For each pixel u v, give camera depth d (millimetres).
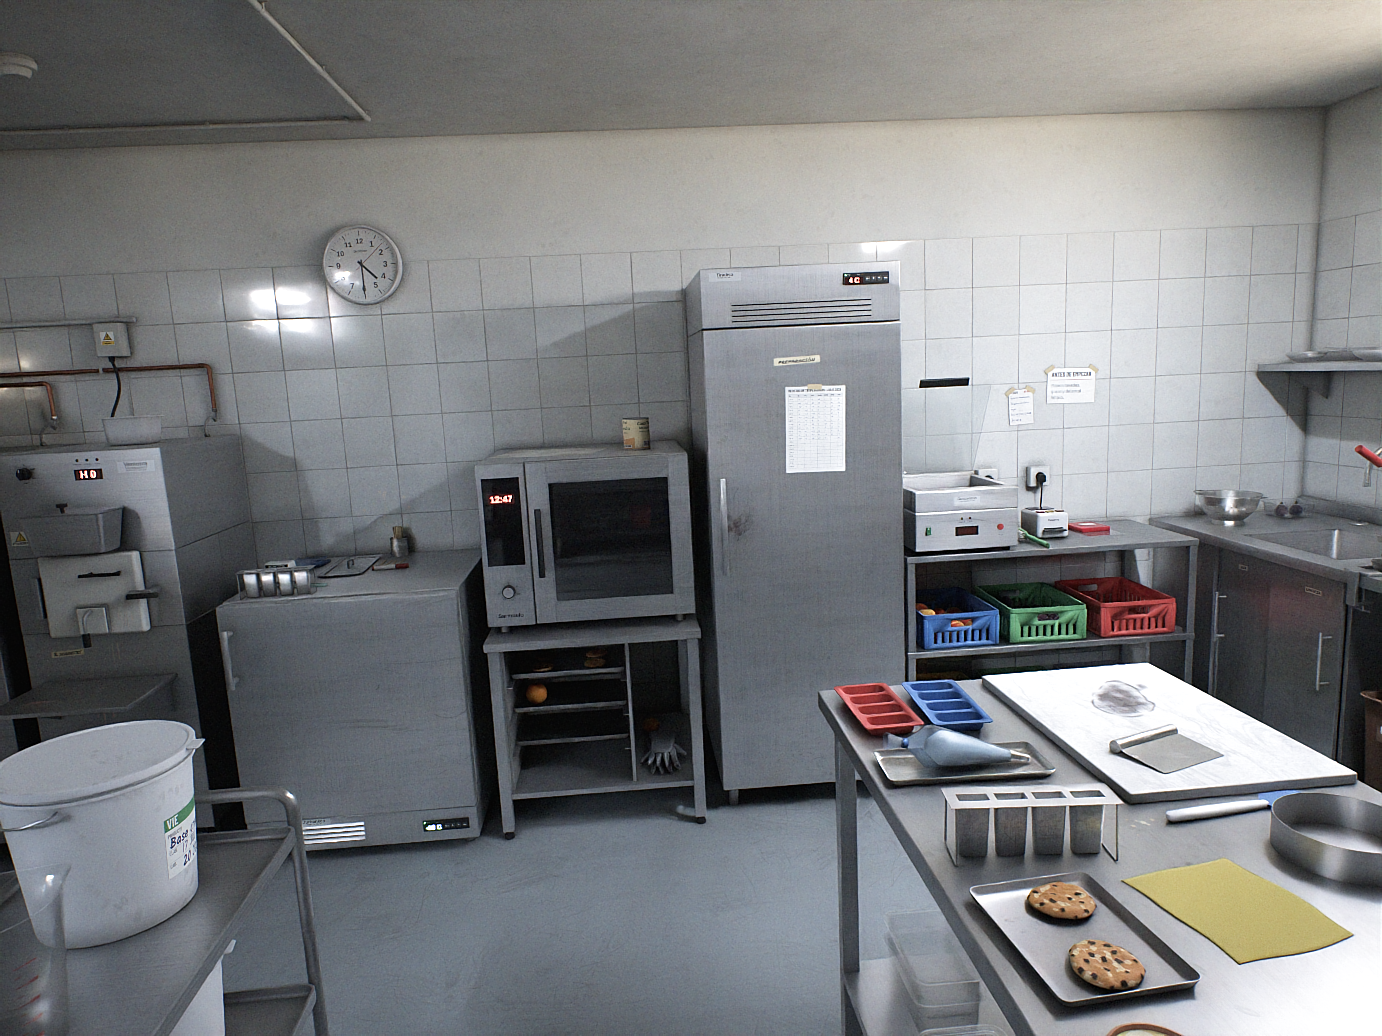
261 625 3037
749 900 2847
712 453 3162
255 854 1603
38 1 2198
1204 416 3975
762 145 3665
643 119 3480
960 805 1337
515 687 3487
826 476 3204
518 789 3317
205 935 1369
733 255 3722
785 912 2775
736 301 3096
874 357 3148
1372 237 3603
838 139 3682
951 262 3790
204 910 1436
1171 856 1343
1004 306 3835
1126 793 1510
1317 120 3807
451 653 3099
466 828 3217
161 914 1405
